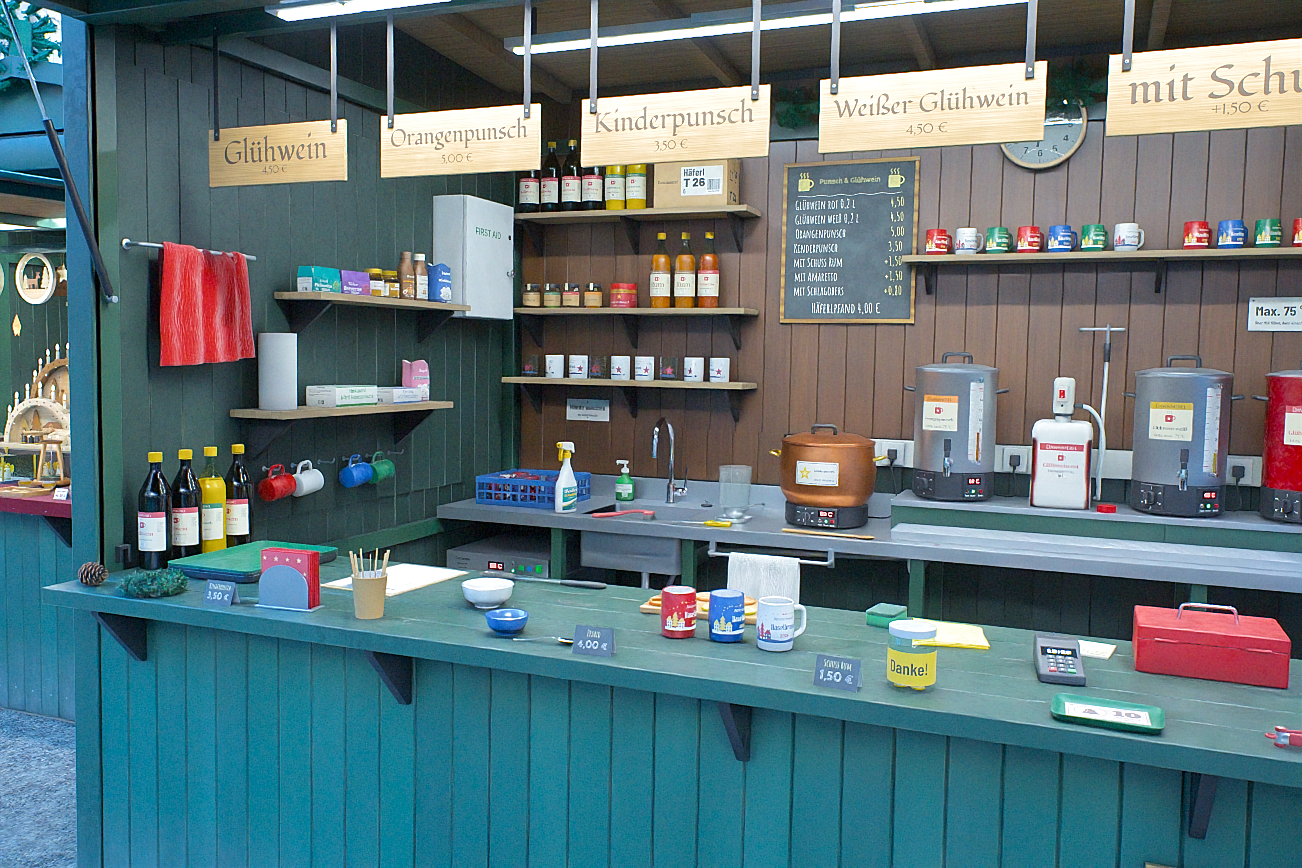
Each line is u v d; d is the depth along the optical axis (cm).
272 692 253.3
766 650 212.9
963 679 196.1
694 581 382.1
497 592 241.4
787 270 419.5
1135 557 330.1
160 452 281.8
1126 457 376.4
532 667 207.5
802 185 415.4
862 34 375.9
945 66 395.1
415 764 239.2
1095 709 179.1
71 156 267.2
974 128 211.0
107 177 270.3
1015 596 396.1
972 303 394.9
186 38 285.6
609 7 360.0
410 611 239.8
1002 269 390.3
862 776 200.1
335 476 363.9
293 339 323.2
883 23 364.8
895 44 384.5
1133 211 372.9
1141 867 182.7
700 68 419.3
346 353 366.6
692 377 423.3
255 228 324.5
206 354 298.6
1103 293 378.0
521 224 465.9
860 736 199.9
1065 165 380.3
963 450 368.9
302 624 228.4
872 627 232.7
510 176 460.1
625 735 218.5
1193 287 367.1
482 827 233.0
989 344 393.4
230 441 318.6
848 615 243.0
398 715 239.7
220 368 313.7
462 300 409.0
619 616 238.3
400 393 370.3
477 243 413.5
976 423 368.6
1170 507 344.9
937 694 186.9
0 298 658.9
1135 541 346.0
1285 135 354.7
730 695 192.2
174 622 263.8
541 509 412.9
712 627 218.7
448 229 409.1
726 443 434.4
